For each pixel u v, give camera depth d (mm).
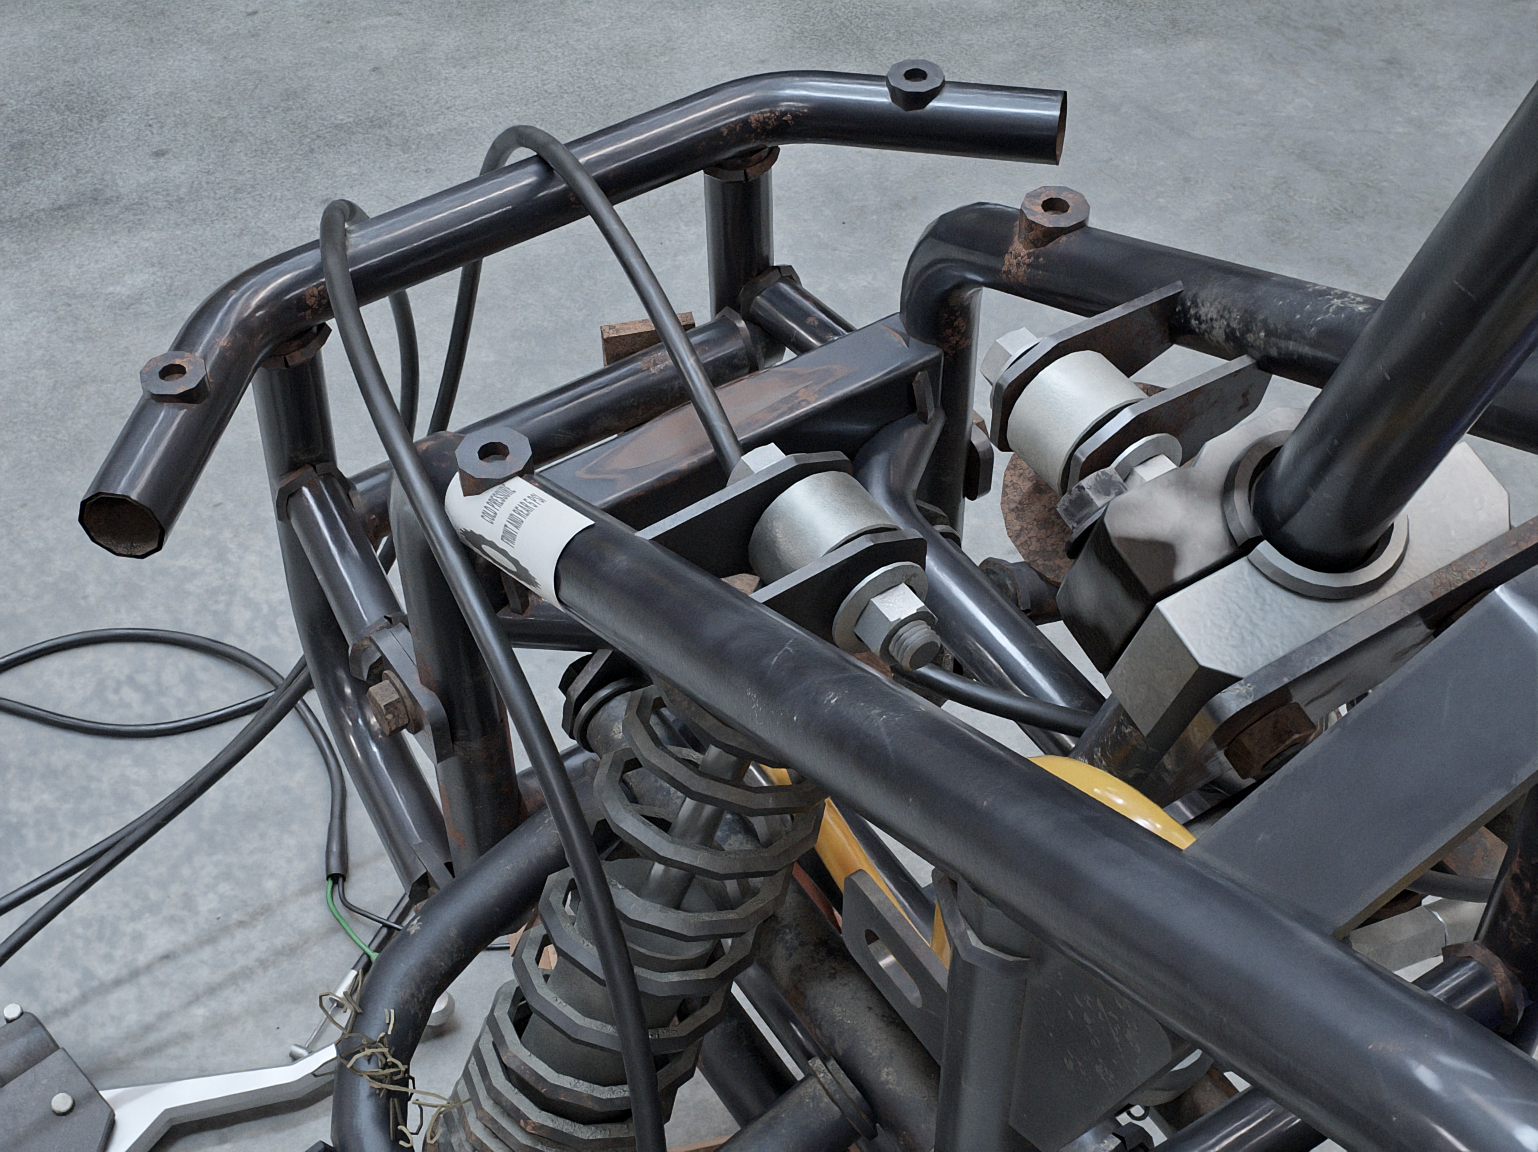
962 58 1437
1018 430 498
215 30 1468
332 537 640
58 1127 894
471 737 611
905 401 625
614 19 1472
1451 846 300
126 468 553
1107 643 390
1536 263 303
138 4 1490
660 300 583
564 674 604
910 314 619
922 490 663
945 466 656
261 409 644
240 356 594
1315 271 1289
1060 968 342
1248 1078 297
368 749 705
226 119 1402
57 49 1456
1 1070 908
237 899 1003
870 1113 523
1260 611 373
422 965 573
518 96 1415
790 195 1343
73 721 1066
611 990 493
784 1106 525
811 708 383
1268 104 1400
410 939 576
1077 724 543
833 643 472
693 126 658
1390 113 1392
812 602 458
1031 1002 357
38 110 1410
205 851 1021
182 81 1430
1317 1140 490
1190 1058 554
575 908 672
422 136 1387
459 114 1402
